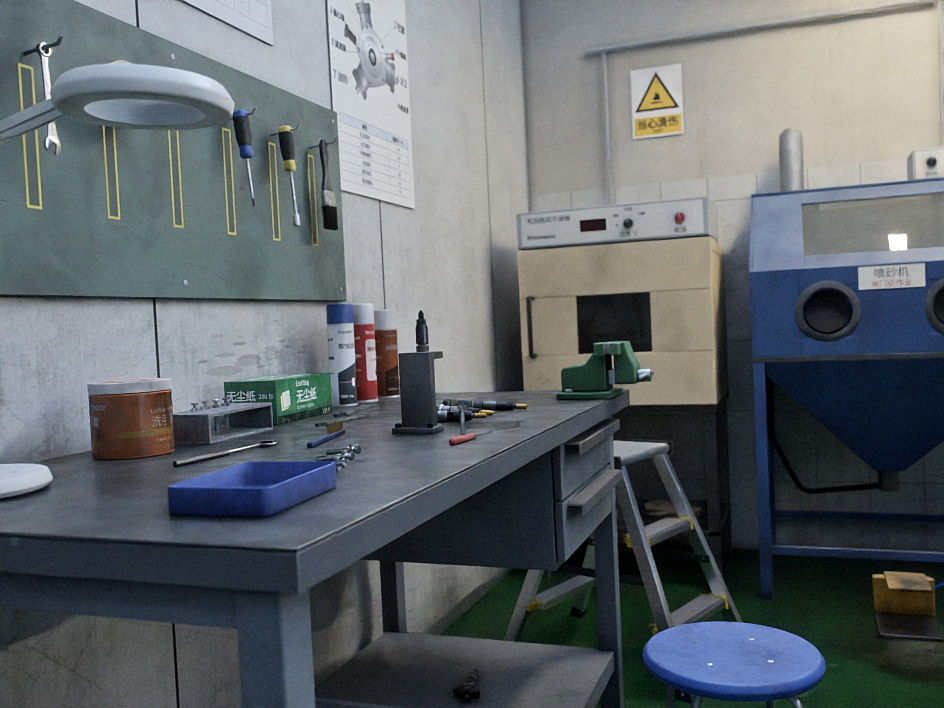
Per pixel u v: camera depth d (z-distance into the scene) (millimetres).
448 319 3024
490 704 1882
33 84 1374
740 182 3663
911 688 2303
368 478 1060
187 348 1728
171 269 1664
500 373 3532
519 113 3894
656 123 3766
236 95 1877
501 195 3617
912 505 3494
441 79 3034
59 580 873
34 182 1370
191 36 1770
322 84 2260
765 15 3596
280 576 741
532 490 1718
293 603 797
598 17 3836
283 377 1805
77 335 1465
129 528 841
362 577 2379
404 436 1451
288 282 2046
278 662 781
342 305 2065
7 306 1337
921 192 3092
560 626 2892
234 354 1871
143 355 1611
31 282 1359
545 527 1713
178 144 1694
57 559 828
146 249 1602
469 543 1771
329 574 782
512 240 3738
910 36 3415
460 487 1088
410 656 2177
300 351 2119
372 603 2429
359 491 978
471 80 3320
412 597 2676
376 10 2559
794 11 3557
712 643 1509
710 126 3694
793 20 3522
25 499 1026
